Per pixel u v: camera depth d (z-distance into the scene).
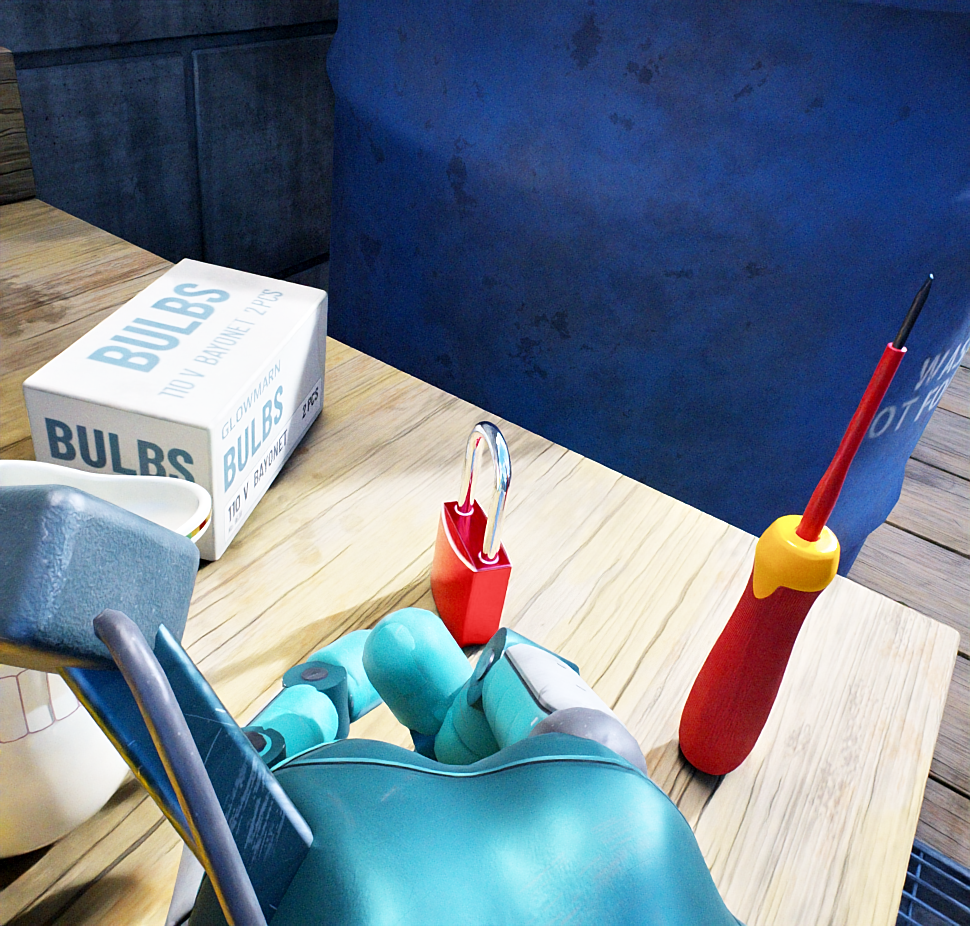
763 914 0.260
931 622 0.372
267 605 0.328
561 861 0.112
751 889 0.265
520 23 0.485
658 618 0.351
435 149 0.542
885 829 0.289
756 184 0.489
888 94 0.465
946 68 0.462
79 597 0.095
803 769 0.303
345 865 0.109
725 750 0.282
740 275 0.519
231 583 0.335
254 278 0.400
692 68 0.461
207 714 0.108
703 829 0.279
